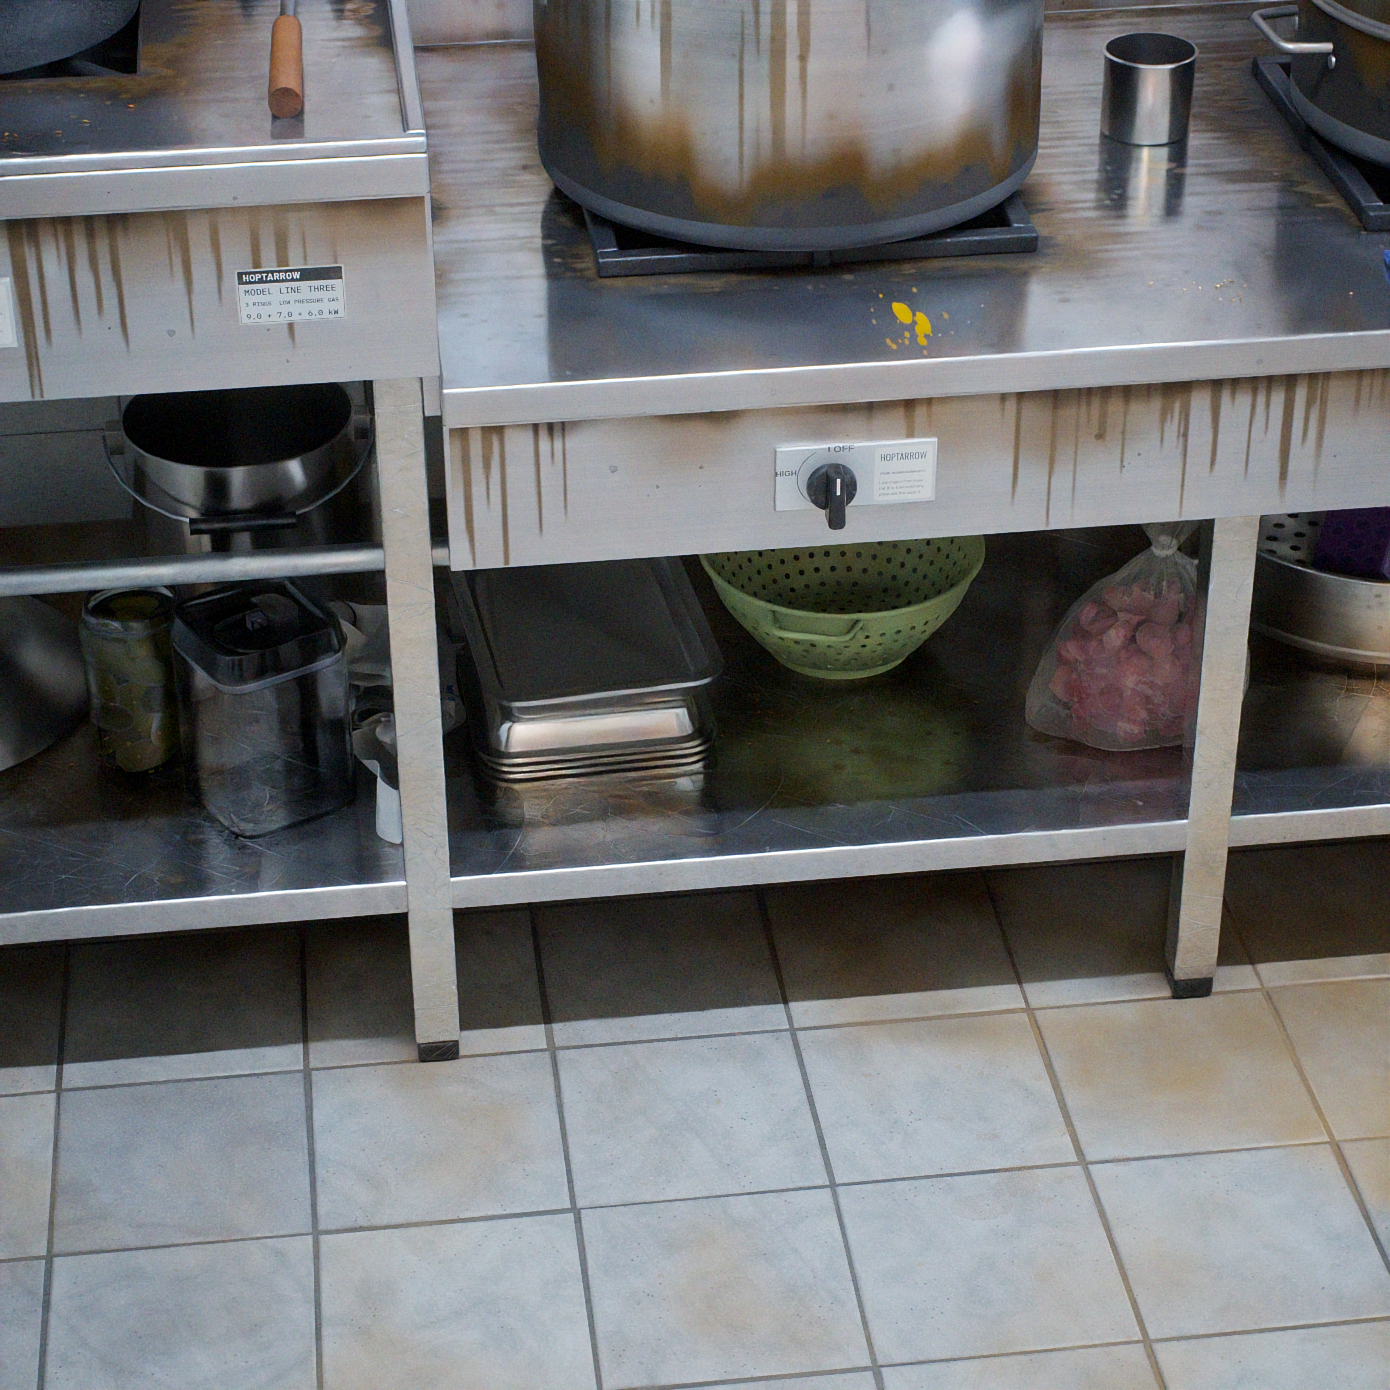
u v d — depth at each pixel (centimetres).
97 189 221.5
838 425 238.7
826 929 282.5
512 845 261.9
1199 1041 269.1
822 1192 253.5
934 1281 244.9
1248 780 269.2
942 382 237.5
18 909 255.0
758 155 242.1
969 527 244.7
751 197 244.0
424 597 244.0
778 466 239.3
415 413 235.8
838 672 282.7
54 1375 237.0
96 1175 255.8
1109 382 239.3
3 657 275.3
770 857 260.8
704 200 245.1
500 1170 255.9
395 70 236.2
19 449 308.2
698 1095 263.6
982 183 249.8
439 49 289.2
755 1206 252.1
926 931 282.2
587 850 261.3
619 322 242.0
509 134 272.6
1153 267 249.5
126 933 256.8
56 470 309.9
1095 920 283.4
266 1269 246.5
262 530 278.2
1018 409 239.9
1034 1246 248.1
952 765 271.3
